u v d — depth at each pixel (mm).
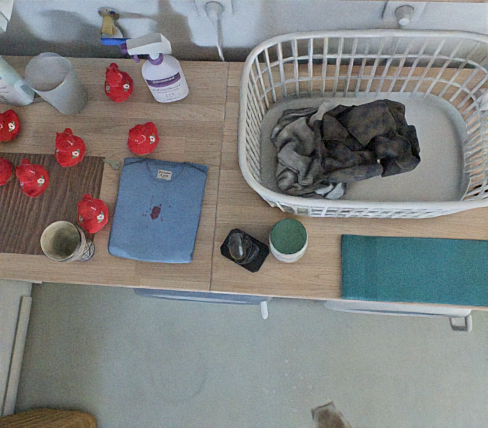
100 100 1305
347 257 1159
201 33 1271
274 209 1208
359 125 1102
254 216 1208
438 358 1952
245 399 1963
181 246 1184
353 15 1156
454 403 1911
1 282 1888
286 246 1060
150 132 1232
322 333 2002
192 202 1213
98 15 1225
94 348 2046
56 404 2005
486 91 1097
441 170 1201
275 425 1935
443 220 1176
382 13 1141
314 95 1251
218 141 1258
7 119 1262
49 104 1312
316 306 2027
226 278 1178
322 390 1953
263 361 1992
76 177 1259
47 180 1234
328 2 1116
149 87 1218
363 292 1139
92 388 2011
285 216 1203
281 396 1957
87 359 2038
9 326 1961
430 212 1073
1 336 1908
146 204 1222
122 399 1993
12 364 1976
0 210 1252
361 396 1938
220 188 1229
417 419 1907
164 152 1260
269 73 1127
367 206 943
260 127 1219
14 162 1279
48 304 2100
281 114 1260
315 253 1178
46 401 2011
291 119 1226
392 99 1249
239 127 995
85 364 2034
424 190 1192
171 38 1303
